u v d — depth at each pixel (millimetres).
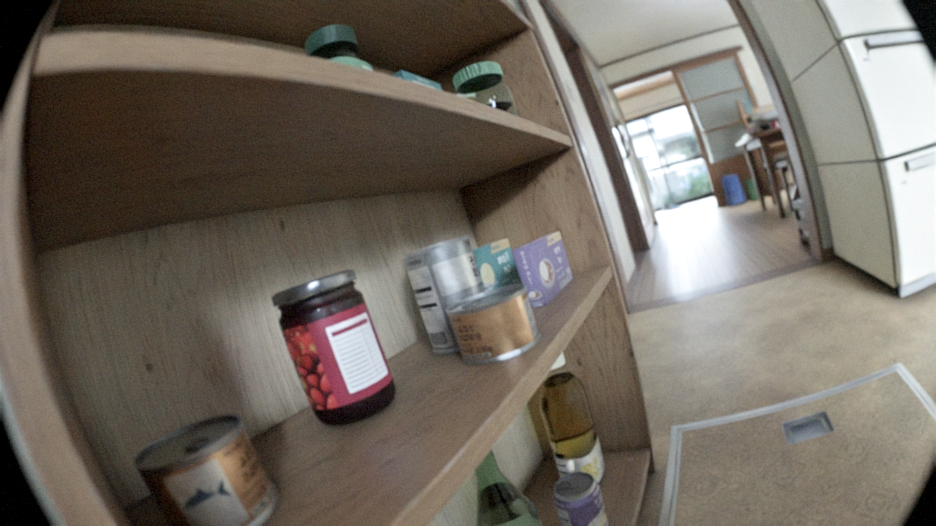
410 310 541
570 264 670
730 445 634
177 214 262
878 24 518
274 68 150
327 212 452
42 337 75
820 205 1267
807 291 1132
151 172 173
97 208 168
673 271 2266
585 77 3293
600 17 3439
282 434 294
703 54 4294
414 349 488
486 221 725
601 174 2255
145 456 155
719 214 4048
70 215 151
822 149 1088
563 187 649
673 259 2604
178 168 188
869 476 329
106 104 96
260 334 340
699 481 581
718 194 4609
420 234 602
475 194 724
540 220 679
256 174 264
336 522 154
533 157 628
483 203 720
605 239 637
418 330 545
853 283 977
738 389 811
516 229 702
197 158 190
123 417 201
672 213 6120
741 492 497
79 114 88
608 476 625
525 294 361
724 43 4107
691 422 778
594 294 507
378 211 532
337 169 339
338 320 278
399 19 478
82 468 54
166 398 241
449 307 385
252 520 154
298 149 252
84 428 166
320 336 272
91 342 193
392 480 186
